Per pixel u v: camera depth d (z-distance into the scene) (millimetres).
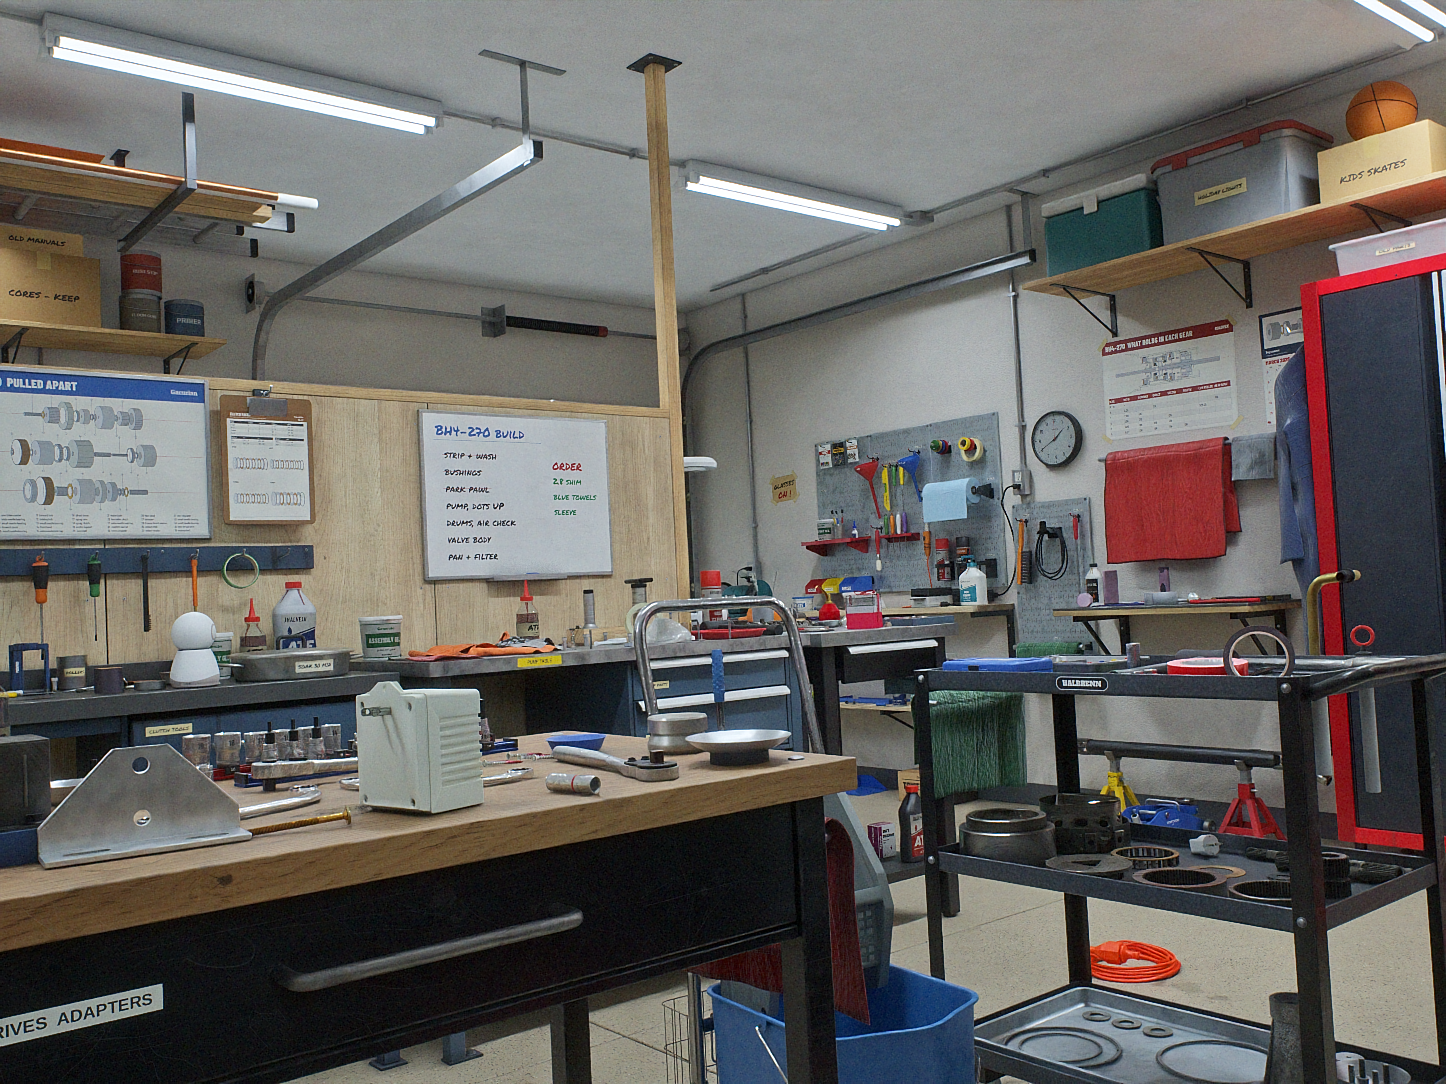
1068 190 5609
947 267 6148
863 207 5631
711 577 4002
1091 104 4661
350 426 3368
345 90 4119
